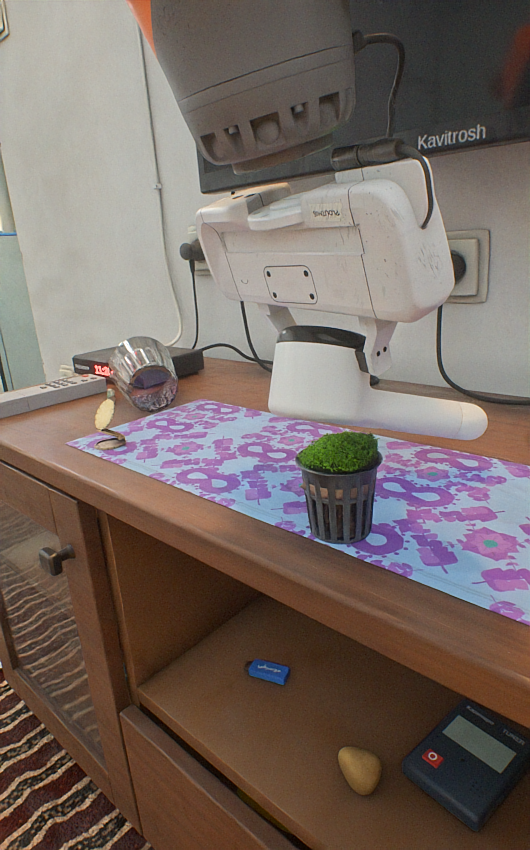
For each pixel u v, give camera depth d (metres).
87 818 0.703
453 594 0.280
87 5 0.965
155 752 0.516
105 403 0.534
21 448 0.552
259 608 0.666
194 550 0.372
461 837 0.394
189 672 0.573
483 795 0.407
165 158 0.933
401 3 0.501
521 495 0.377
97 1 0.944
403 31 0.507
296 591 0.309
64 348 1.374
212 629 0.631
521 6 0.437
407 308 0.286
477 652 0.241
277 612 0.656
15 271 2.458
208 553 0.361
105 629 0.533
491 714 0.495
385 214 0.267
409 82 0.516
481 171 0.594
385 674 0.551
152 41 0.280
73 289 1.264
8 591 0.827
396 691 0.529
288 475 0.439
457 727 0.467
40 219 1.282
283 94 0.268
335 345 0.351
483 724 0.468
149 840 0.599
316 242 0.319
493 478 0.406
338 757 0.443
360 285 0.305
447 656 0.247
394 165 0.264
